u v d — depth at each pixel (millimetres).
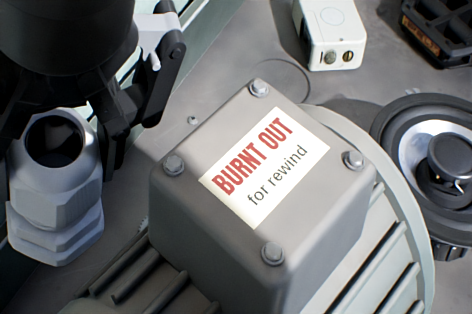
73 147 437
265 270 295
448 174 533
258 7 764
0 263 496
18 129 365
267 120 348
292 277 299
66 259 432
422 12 753
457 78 708
